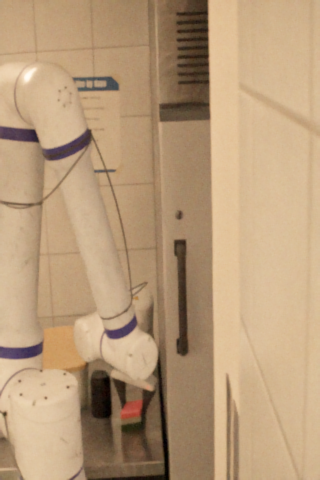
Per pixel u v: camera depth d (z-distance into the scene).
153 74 1.934
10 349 1.554
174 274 1.693
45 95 1.390
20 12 2.224
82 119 1.447
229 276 0.781
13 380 1.535
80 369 2.028
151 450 1.856
